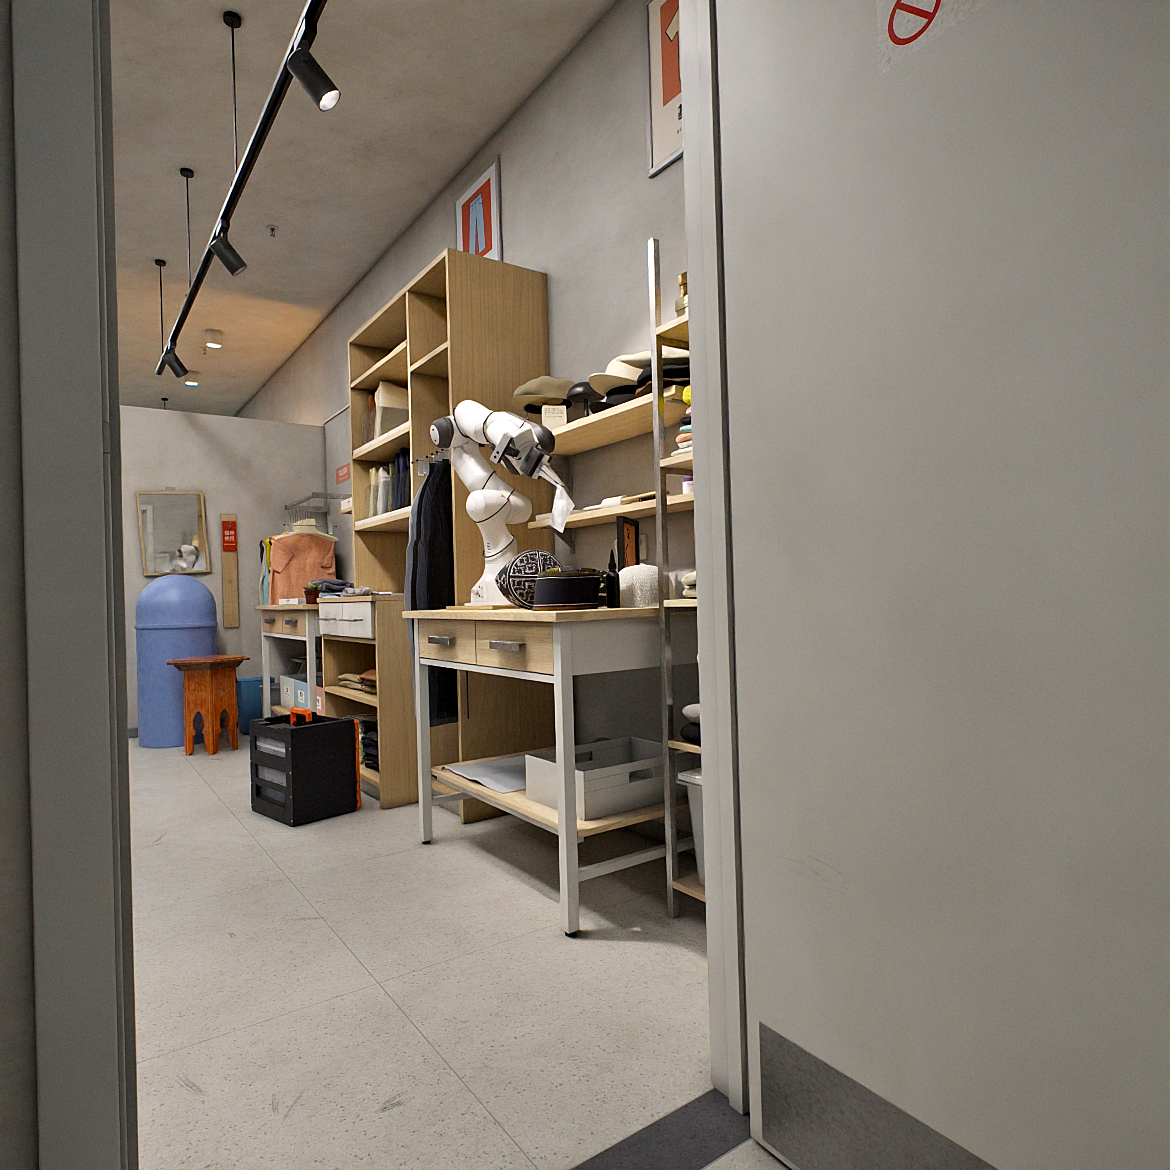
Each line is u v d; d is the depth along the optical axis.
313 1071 1.369
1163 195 0.693
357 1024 1.517
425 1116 1.241
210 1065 1.396
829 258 1.006
